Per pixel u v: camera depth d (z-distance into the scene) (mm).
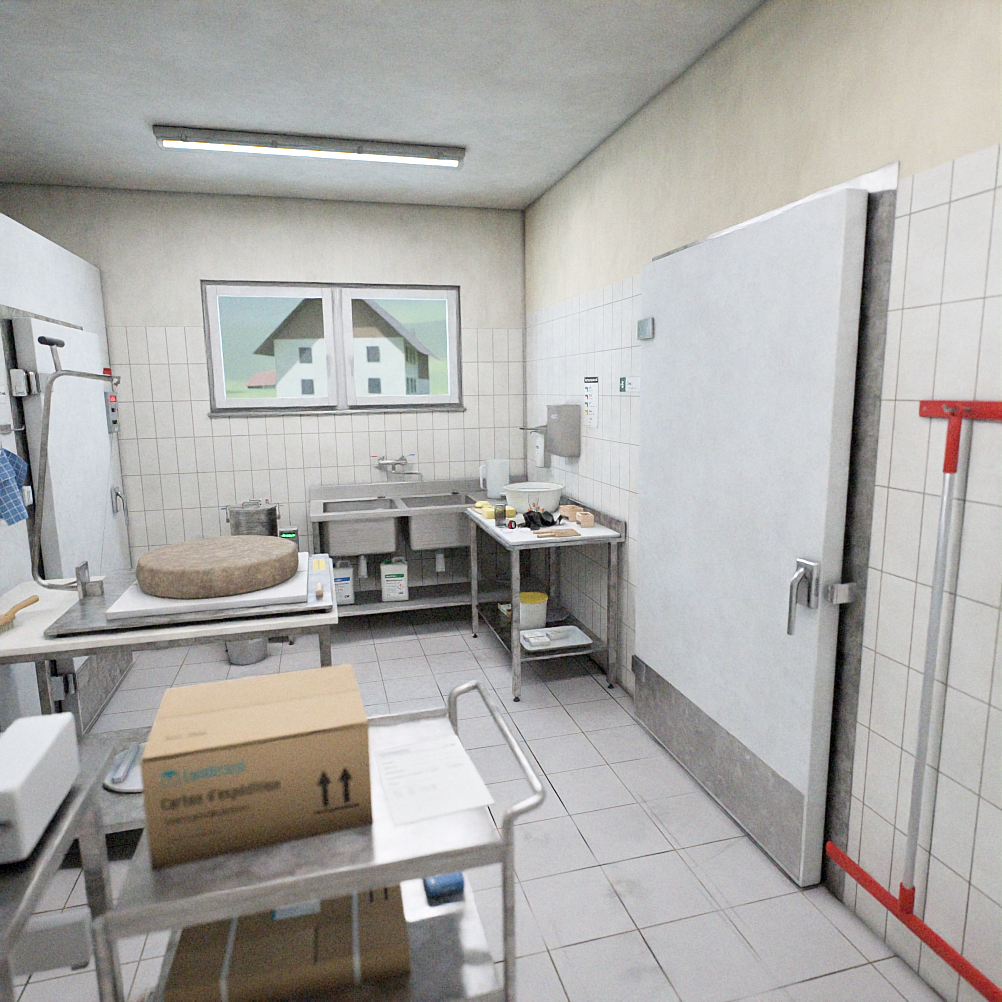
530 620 4084
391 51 2646
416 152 3660
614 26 2489
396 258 4863
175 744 1232
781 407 2234
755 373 2356
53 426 3221
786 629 2273
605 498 3903
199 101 3071
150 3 2294
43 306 3438
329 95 3031
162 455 4668
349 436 4970
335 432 4940
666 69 2834
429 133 3500
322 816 1306
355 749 1306
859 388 2032
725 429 2549
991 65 1595
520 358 5209
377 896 1491
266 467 4855
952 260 1719
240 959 1332
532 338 5028
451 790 1448
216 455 4757
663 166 3067
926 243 1789
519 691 3681
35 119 3242
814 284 2056
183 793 1218
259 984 1300
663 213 3090
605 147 3639
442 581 5324
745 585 2483
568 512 4002
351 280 4807
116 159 3812
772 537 2317
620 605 3787
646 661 3301
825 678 2166
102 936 1099
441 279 4966
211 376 4735
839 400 2019
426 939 1457
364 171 4091
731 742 2626
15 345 3041
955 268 1713
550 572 4709
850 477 2086
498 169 4094
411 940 1455
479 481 5253
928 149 1767
